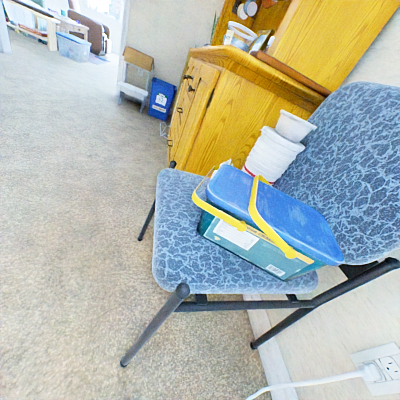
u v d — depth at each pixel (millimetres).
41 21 3798
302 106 635
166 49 2228
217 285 343
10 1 2547
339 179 426
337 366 464
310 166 502
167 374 547
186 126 880
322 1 459
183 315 688
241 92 591
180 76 2425
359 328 440
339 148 447
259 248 350
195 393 538
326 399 470
